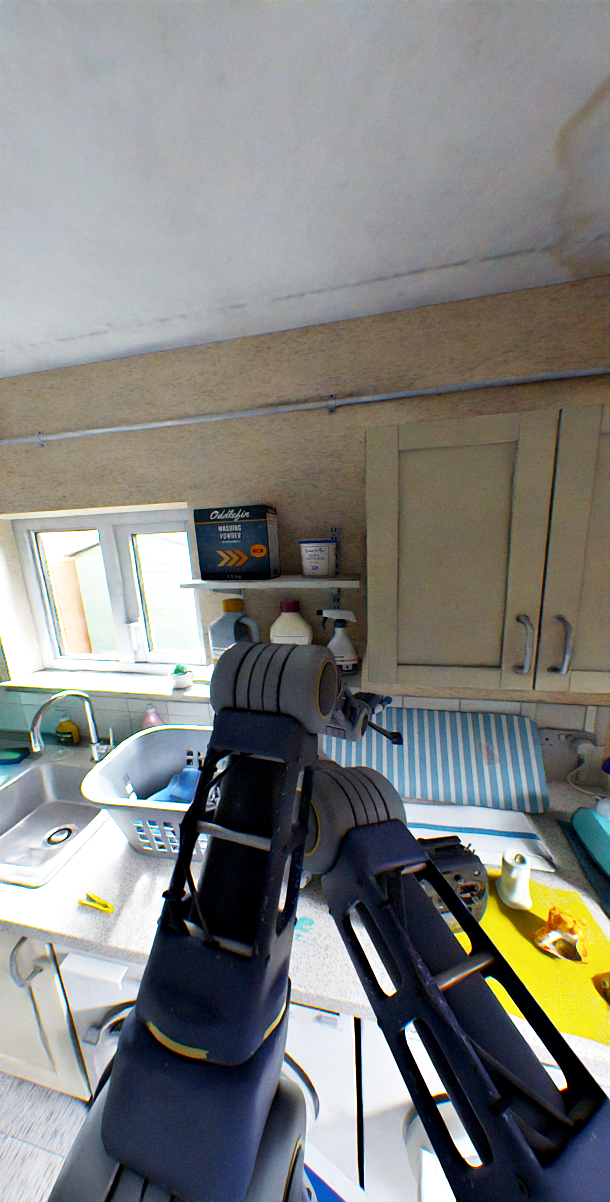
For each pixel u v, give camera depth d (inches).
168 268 27.10
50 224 23.18
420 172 20.74
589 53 15.90
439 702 40.18
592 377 31.13
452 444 23.87
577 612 24.59
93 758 45.74
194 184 20.97
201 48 15.31
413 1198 26.29
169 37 14.95
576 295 30.12
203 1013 7.75
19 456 44.62
